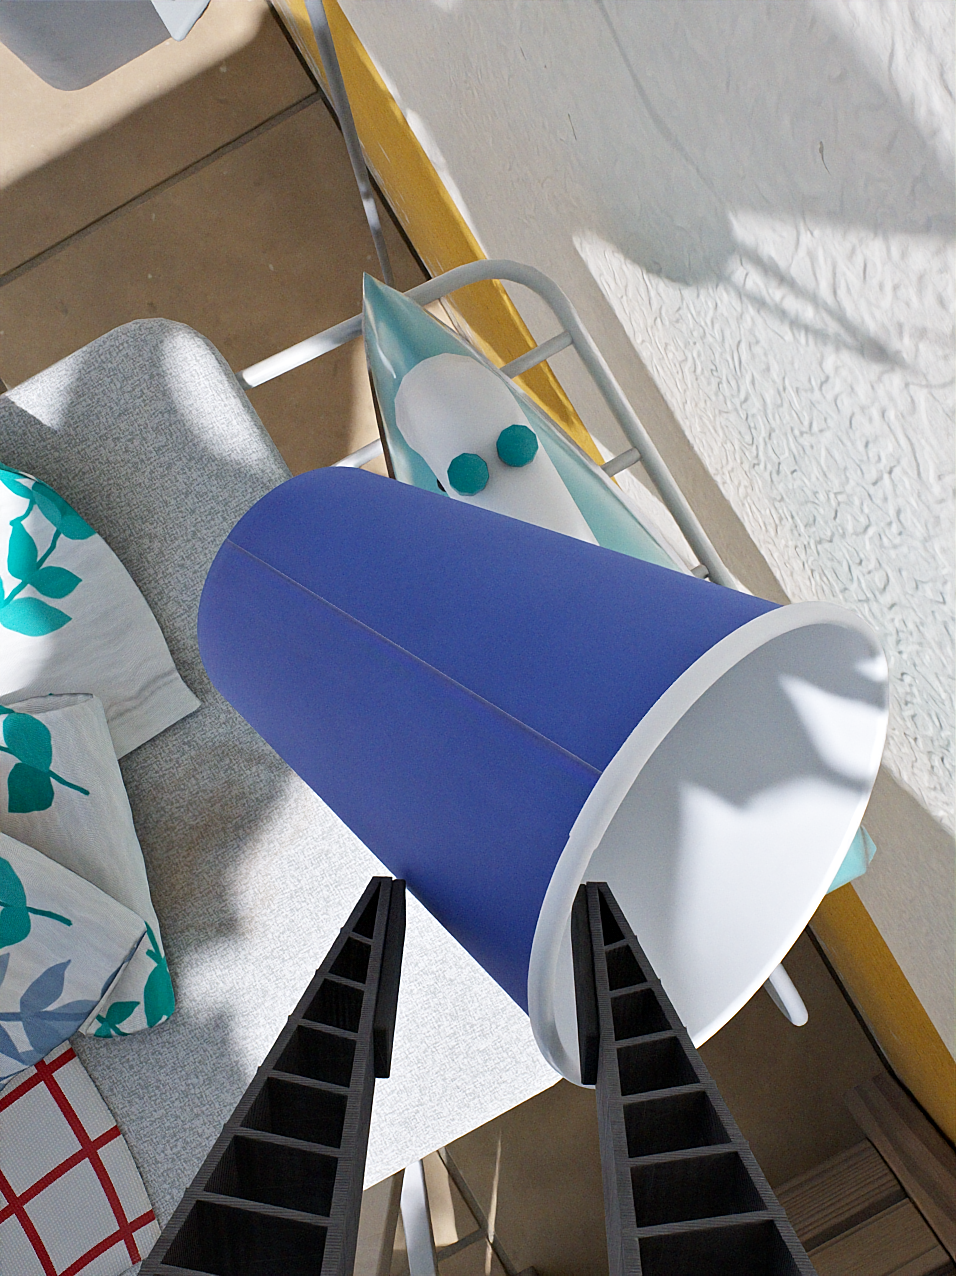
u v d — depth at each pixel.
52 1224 0.499
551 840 0.164
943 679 0.415
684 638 0.171
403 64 0.764
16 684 0.495
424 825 0.184
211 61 1.369
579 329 0.510
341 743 0.199
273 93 1.367
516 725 0.173
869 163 0.265
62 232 1.375
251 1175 0.151
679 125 0.363
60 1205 0.498
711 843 0.226
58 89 1.374
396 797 0.188
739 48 0.295
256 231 1.369
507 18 0.477
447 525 0.210
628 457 0.511
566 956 0.215
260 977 0.497
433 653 0.188
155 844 0.498
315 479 0.233
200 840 0.498
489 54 0.537
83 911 0.468
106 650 0.494
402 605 0.197
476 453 0.373
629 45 0.365
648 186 0.424
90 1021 0.479
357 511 0.220
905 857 0.641
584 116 0.451
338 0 0.876
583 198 0.520
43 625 0.492
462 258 1.014
